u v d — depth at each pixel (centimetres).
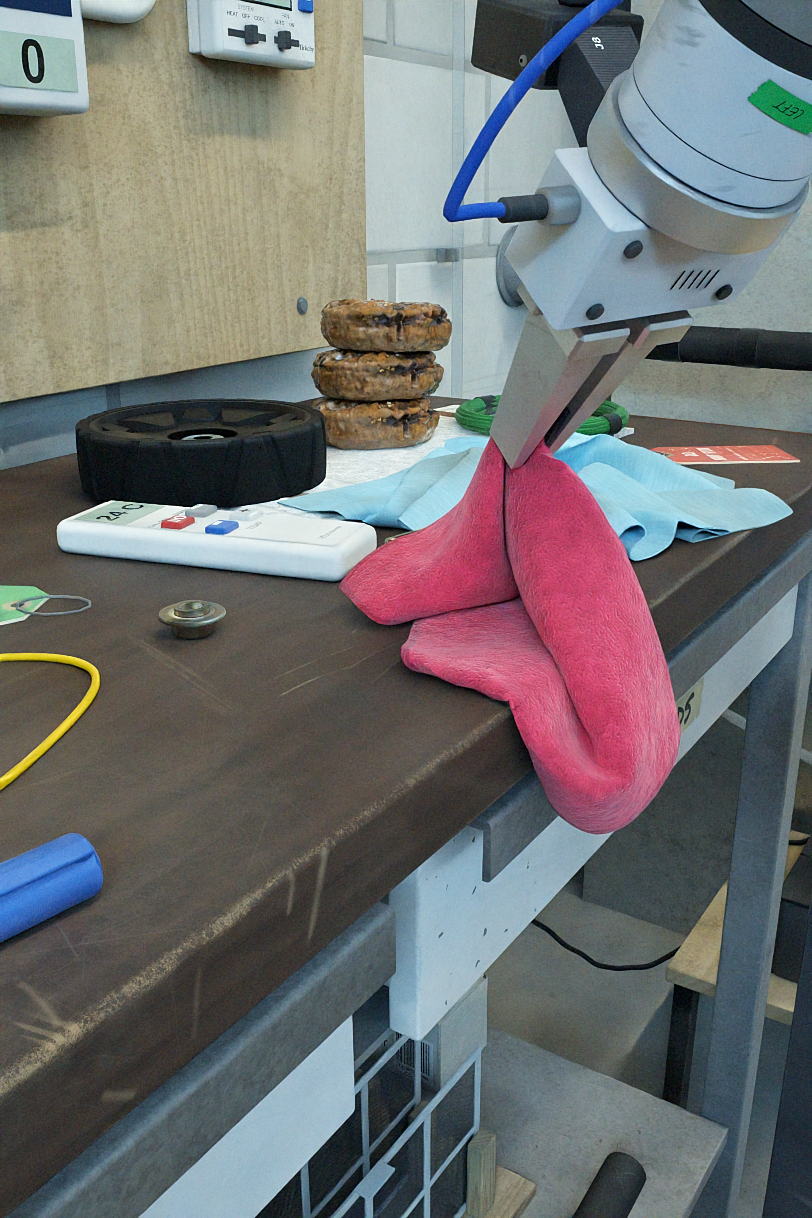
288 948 31.1
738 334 124.0
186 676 43.3
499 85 128.8
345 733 38.6
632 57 36.3
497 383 141.5
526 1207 97.5
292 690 42.0
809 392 137.2
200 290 87.1
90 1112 25.5
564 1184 99.9
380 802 34.2
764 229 32.7
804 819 153.5
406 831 35.6
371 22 107.5
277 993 32.7
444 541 48.6
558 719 41.4
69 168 74.7
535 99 136.3
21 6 64.3
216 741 38.1
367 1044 46.8
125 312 81.2
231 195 88.0
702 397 144.9
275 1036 32.1
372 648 46.0
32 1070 23.7
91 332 79.0
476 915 48.4
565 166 33.3
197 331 87.7
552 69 36.2
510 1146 104.2
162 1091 29.0
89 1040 25.0
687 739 69.9
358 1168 100.4
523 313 143.8
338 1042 40.4
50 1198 25.8
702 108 30.0
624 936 170.0
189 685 42.5
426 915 44.4
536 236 35.2
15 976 26.4
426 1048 109.3
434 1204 90.3
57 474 76.2
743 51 28.4
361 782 35.3
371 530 56.9
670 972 124.3
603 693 41.6
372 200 112.9
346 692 41.9
